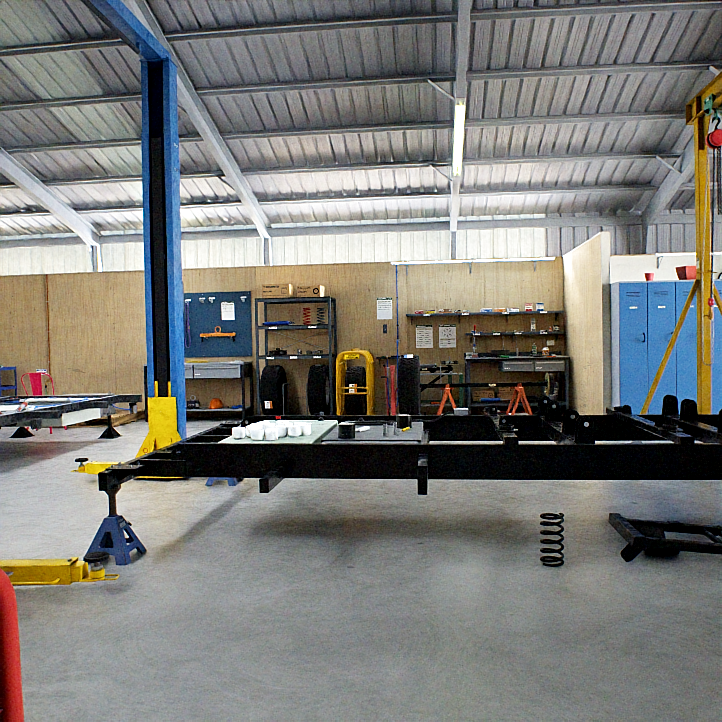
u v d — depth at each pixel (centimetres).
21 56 689.2
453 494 511.3
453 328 1040.9
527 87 739.3
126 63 703.8
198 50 682.8
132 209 1030.2
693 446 366.3
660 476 368.6
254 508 479.9
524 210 1037.5
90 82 736.9
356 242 1078.9
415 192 982.9
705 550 343.1
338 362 965.0
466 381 1034.6
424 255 1070.8
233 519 450.6
